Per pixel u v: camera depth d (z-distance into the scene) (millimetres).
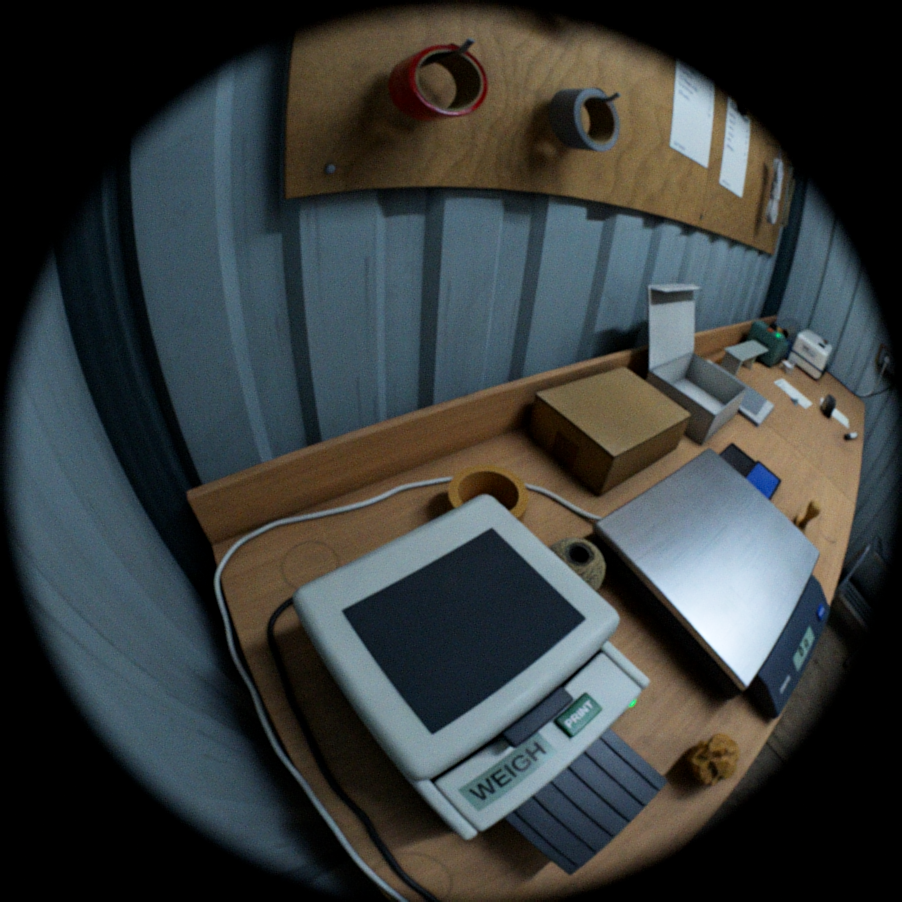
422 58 250
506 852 233
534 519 552
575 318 768
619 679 283
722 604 385
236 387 459
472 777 223
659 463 658
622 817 215
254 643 383
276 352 482
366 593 289
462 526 343
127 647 215
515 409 664
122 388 320
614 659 298
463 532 339
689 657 391
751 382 976
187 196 286
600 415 608
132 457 367
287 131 293
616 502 583
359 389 574
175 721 203
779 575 410
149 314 336
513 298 651
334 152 338
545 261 616
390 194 433
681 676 373
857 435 834
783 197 985
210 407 451
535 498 581
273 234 387
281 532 503
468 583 302
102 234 219
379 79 296
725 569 423
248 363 464
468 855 231
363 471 556
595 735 246
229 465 515
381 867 214
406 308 555
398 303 543
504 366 738
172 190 270
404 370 620
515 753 238
